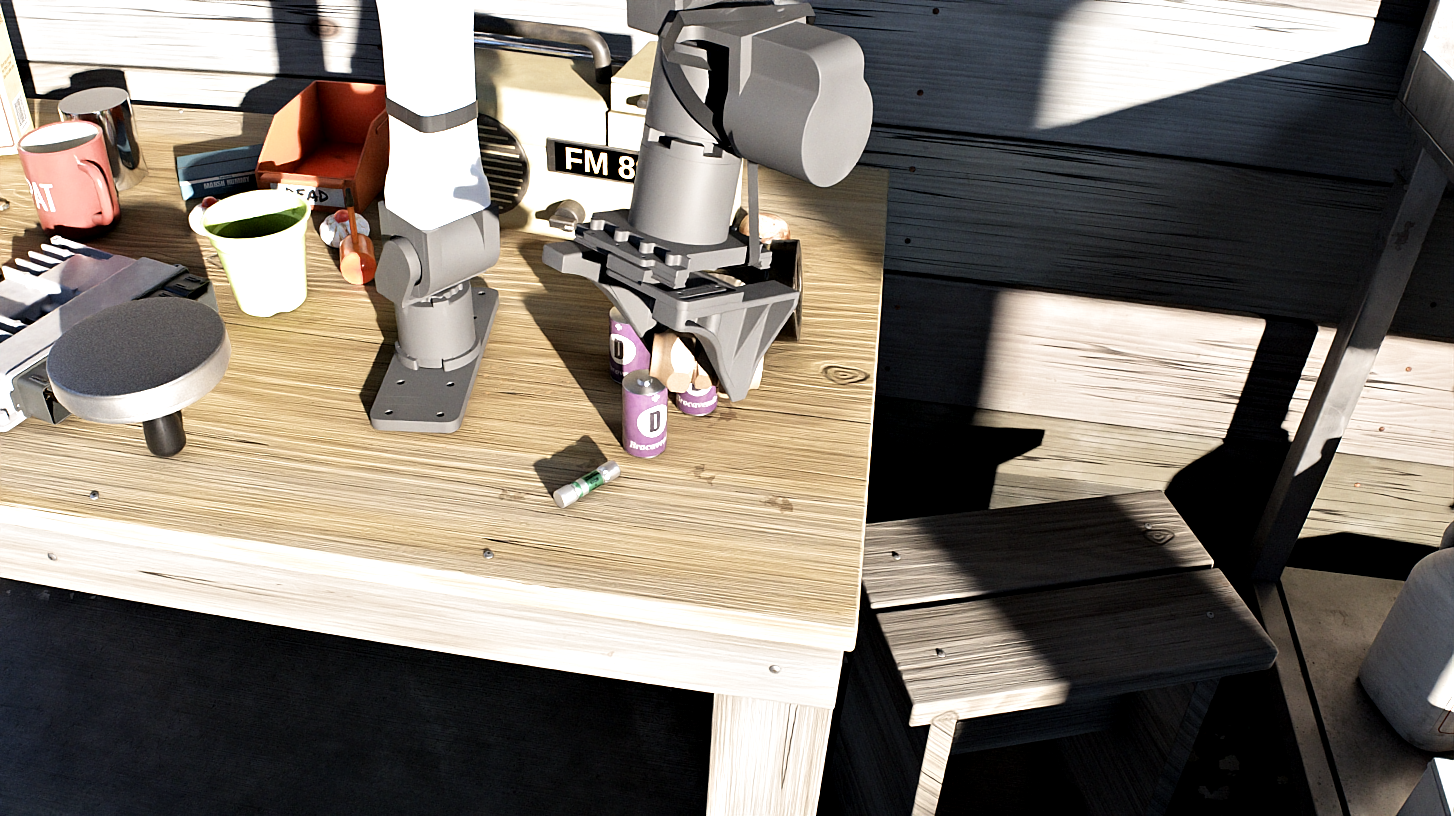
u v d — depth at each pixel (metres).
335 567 0.796
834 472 0.878
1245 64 1.218
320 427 0.901
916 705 1.100
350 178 1.236
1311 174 1.286
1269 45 1.202
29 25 1.413
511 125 1.075
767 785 0.912
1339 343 1.314
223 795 1.508
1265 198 1.302
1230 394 1.459
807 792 0.909
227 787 1.518
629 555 0.800
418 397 0.918
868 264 1.129
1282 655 1.406
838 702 1.674
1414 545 1.549
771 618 0.759
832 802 1.539
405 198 0.845
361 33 1.358
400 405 0.909
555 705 1.653
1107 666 1.143
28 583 1.796
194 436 0.887
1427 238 1.294
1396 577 1.586
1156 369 1.456
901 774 1.262
